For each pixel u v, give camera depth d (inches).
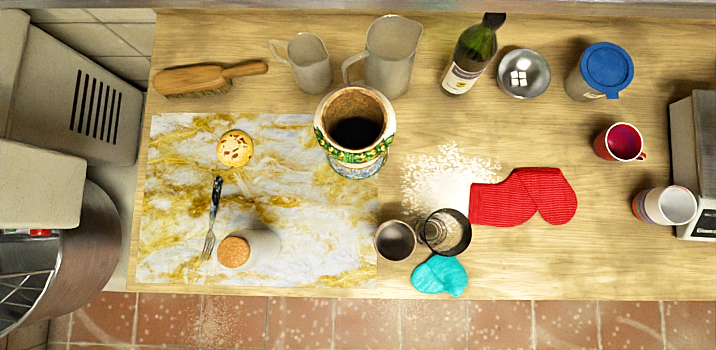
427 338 63.50
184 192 32.61
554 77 34.23
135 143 50.87
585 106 33.80
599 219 32.22
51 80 36.69
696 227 30.01
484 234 32.04
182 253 31.80
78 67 40.20
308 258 31.73
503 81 33.79
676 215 30.15
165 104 33.88
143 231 32.09
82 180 31.41
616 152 32.57
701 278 31.41
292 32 34.94
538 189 32.04
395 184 32.72
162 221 32.22
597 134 33.39
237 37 34.88
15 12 31.47
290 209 32.37
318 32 34.93
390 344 63.37
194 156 33.10
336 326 63.83
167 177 32.82
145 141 33.35
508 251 31.82
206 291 31.34
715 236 30.28
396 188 32.67
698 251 31.77
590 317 63.94
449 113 33.70
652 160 33.02
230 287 31.39
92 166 51.39
